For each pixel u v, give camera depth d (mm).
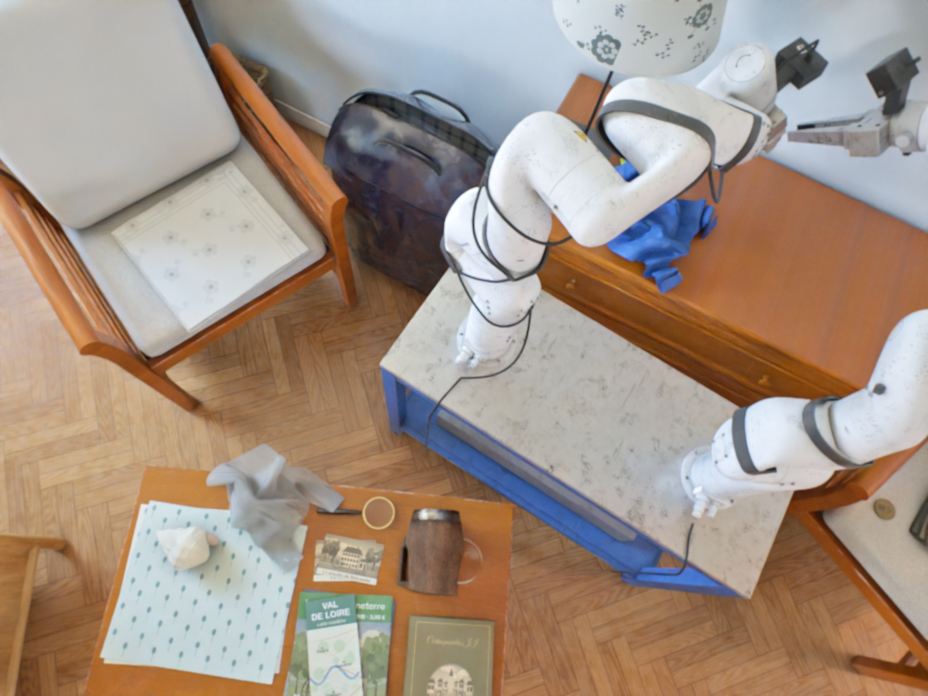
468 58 1526
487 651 1309
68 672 1532
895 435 696
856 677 1675
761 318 1202
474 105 1662
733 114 787
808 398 1332
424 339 1226
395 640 1329
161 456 1733
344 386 1847
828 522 1422
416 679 1280
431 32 1510
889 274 1262
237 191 1532
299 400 1821
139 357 1432
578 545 1739
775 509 1162
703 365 1429
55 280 1263
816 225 1291
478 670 1295
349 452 1779
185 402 1719
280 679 1286
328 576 1363
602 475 1159
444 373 1204
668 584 1397
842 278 1250
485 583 1385
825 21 1054
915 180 1227
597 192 658
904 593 1347
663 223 1227
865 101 1139
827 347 1192
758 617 1710
